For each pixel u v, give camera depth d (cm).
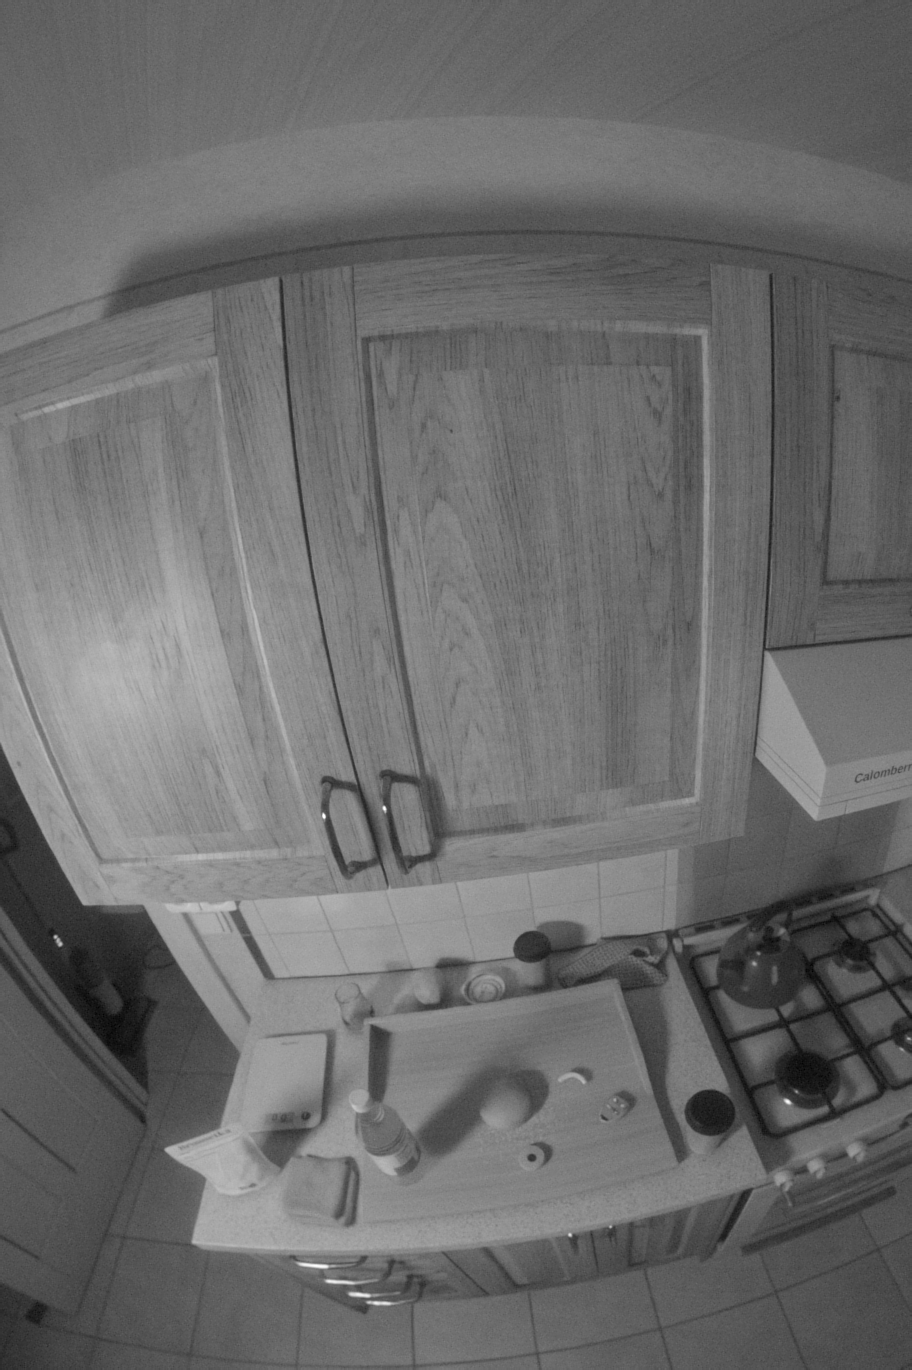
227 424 43.7
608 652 60.8
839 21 36.9
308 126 54.0
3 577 42.6
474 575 54.7
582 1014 103.2
